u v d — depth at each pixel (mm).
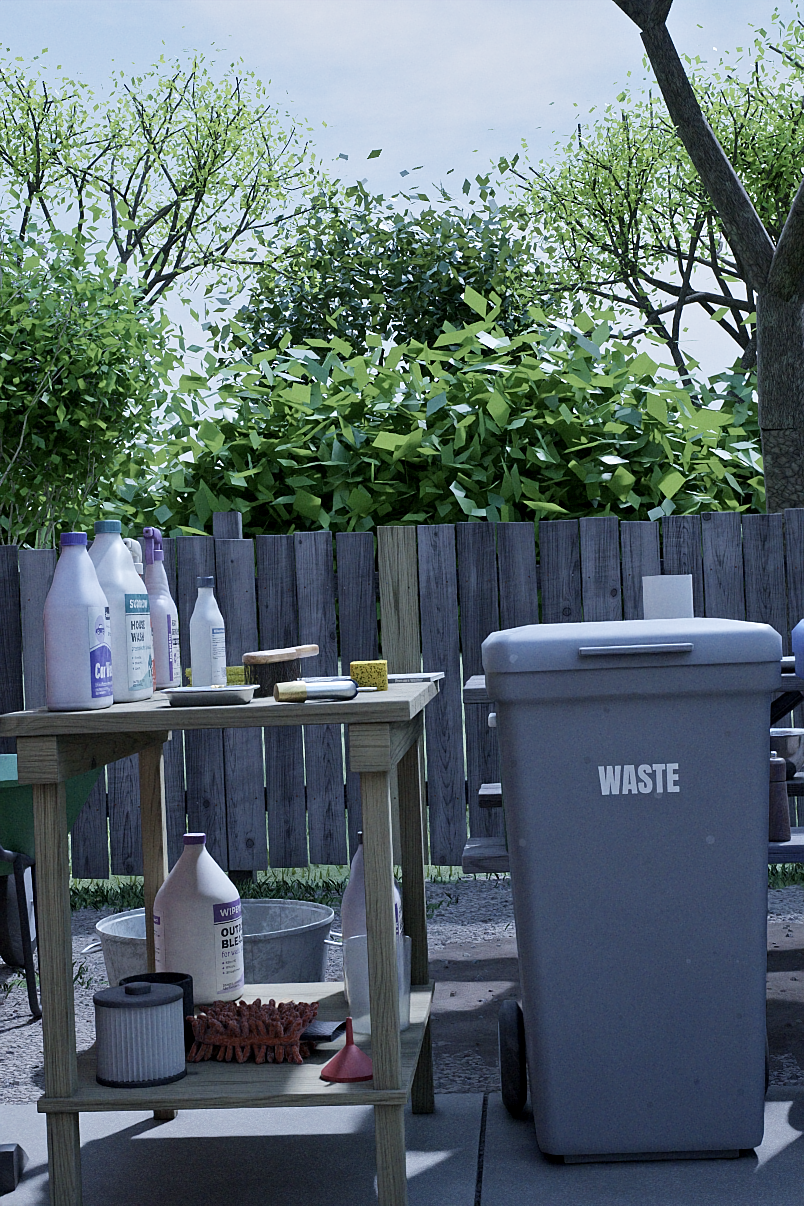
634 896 3008
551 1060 3031
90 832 6486
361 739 2636
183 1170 3119
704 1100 3027
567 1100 3035
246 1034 2865
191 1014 2974
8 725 2665
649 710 2987
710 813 2995
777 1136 3168
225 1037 2880
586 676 2971
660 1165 3033
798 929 5157
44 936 2708
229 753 6451
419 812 3410
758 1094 3030
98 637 2735
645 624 3028
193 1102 2681
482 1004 4365
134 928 4227
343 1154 3172
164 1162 3170
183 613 6466
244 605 6451
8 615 6513
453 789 6395
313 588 6437
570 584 6370
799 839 3761
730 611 6332
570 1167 3043
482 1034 4067
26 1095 3700
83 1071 2857
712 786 2992
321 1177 3047
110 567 2946
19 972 4964
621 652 2939
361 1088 2683
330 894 6190
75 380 8581
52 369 8764
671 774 2993
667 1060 3025
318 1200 2928
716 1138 3031
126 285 8906
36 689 6504
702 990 3015
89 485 9249
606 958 3017
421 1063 3407
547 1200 2880
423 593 6407
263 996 3364
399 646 6413
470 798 6392
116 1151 3248
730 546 6333
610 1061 3028
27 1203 2977
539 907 3015
